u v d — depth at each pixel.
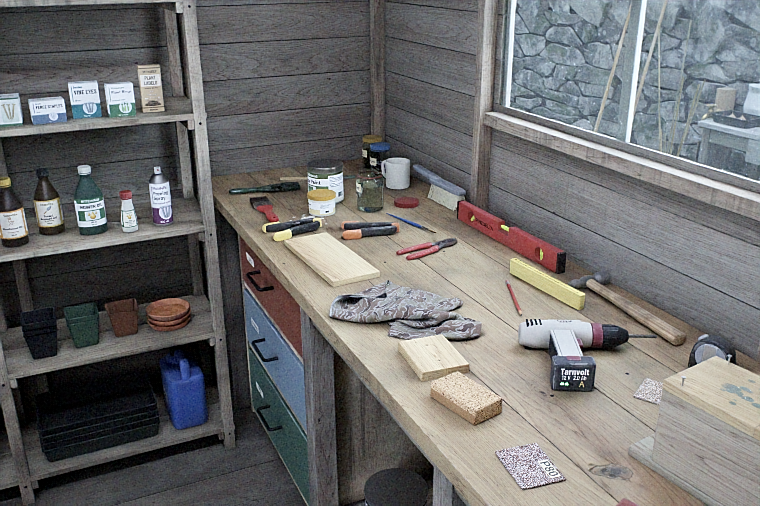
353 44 2.653
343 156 2.781
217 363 2.437
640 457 1.106
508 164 2.088
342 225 2.043
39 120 2.007
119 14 2.298
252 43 2.500
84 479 2.427
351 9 2.607
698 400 0.998
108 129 2.396
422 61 2.439
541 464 1.099
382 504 1.826
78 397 2.537
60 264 2.472
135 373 2.603
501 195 2.145
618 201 1.712
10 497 2.348
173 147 2.503
